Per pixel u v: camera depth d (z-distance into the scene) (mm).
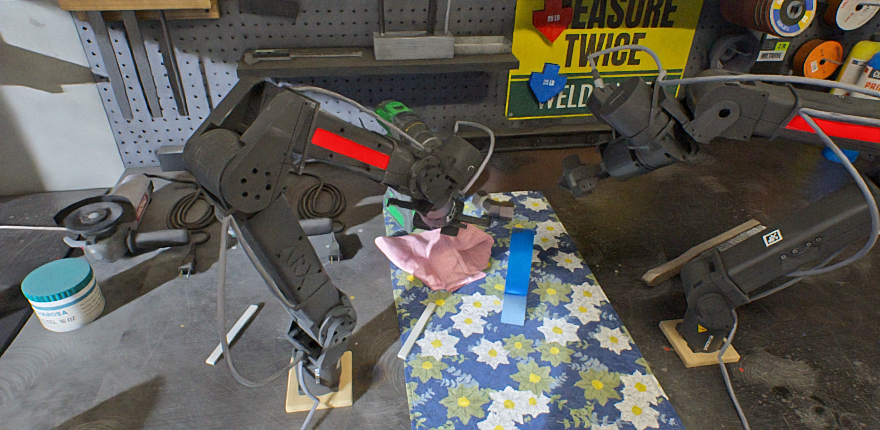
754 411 727
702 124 604
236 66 1150
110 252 914
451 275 908
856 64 1301
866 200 629
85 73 1122
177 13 1057
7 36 1063
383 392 737
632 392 743
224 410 707
